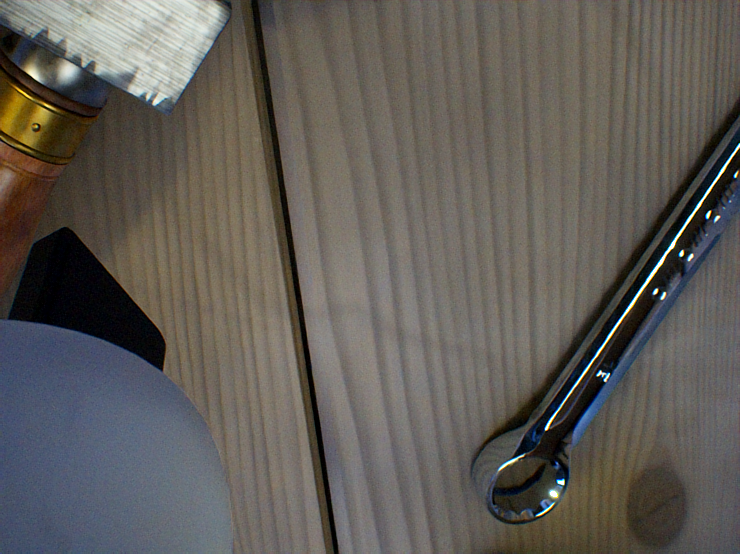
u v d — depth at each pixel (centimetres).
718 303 35.6
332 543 36.1
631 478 37.9
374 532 35.9
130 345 13.4
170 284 30.2
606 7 30.1
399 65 29.2
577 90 30.9
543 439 34.4
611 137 31.9
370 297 32.1
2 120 24.1
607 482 37.7
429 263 32.1
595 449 36.9
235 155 29.1
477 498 36.5
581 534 38.4
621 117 31.7
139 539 9.0
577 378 34.0
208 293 30.7
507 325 33.8
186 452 10.3
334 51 28.6
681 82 31.7
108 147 28.1
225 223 29.9
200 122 28.5
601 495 37.9
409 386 33.8
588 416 34.7
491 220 32.0
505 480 36.5
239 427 32.8
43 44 22.7
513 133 31.0
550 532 38.0
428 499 35.9
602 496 37.9
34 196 25.0
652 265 33.1
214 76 28.1
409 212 31.2
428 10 28.8
